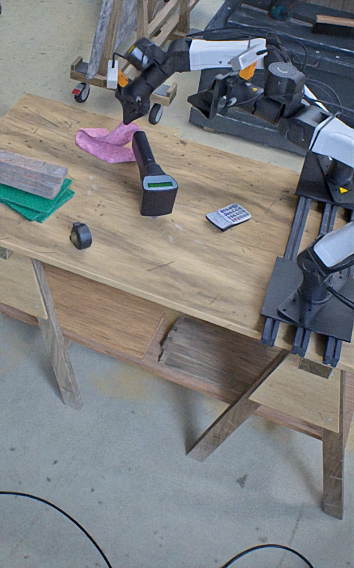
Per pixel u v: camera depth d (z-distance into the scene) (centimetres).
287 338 164.3
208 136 338.5
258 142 336.8
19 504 206.8
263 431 227.3
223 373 207.5
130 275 176.2
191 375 207.8
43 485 211.3
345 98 303.1
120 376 239.7
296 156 330.4
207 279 176.3
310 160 206.2
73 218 189.9
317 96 307.7
